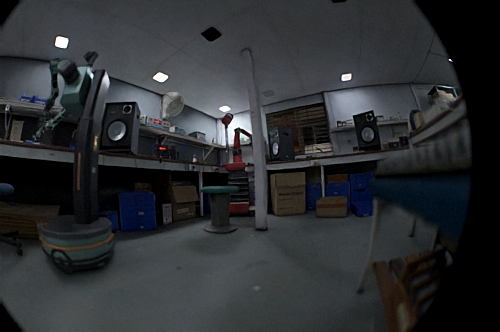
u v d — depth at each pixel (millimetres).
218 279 701
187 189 2239
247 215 2356
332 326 224
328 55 1626
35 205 948
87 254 571
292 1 914
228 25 1397
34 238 593
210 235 1477
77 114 847
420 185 103
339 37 1206
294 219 1824
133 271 704
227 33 1530
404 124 1491
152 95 2777
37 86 1017
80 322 197
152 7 1013
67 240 500
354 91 2235
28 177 1007
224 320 392
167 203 1941
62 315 171
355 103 2247
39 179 1157
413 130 467
